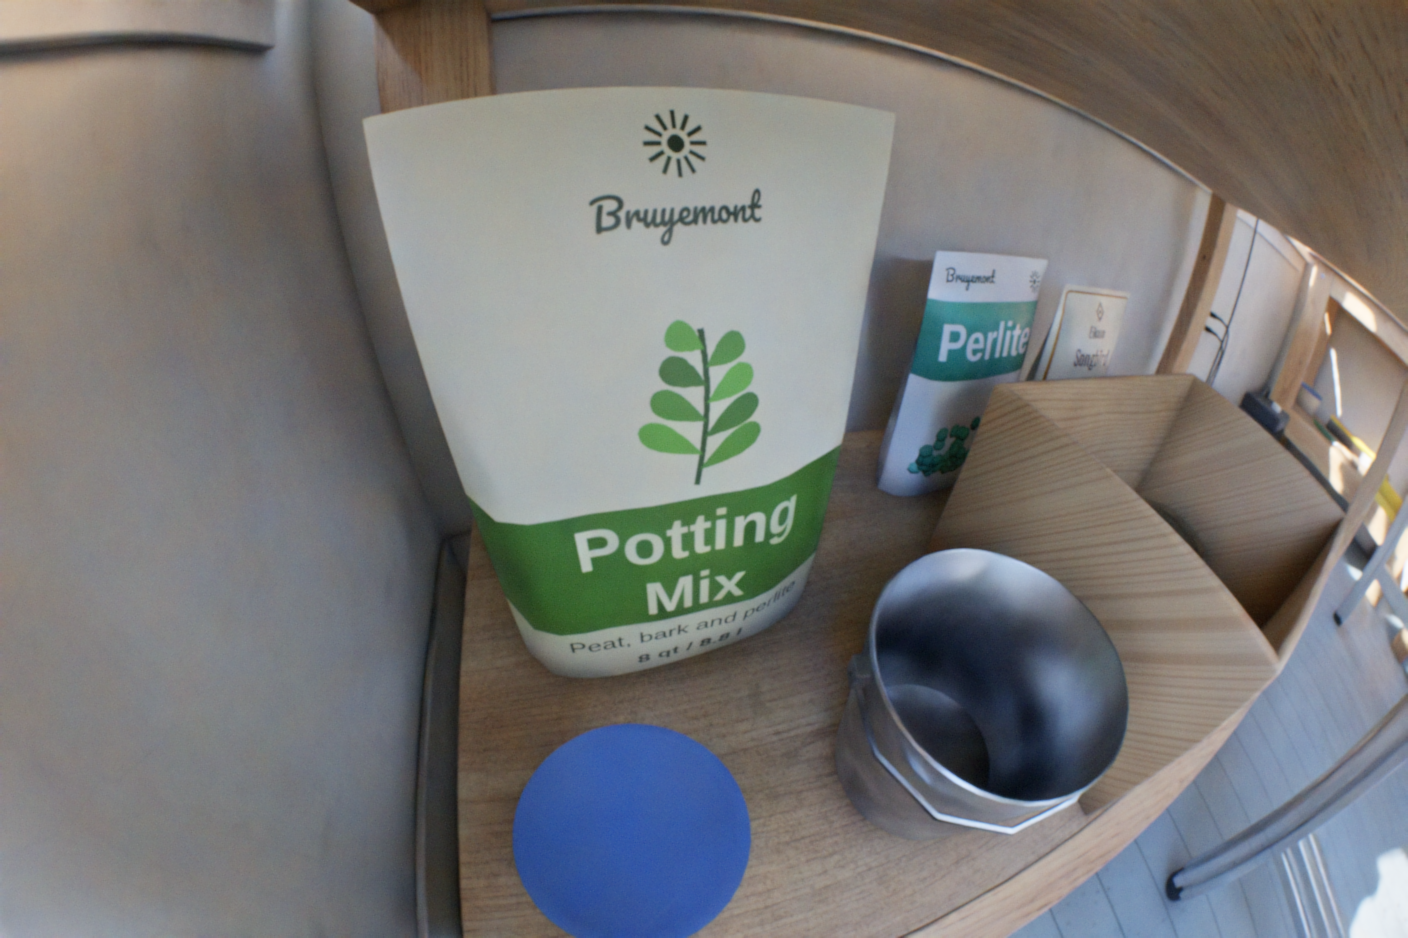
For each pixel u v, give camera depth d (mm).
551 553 268
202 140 173
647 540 278
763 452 267
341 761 286
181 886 103
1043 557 299
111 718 107
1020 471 313
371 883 261
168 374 176
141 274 148
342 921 208
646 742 250
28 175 52
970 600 293
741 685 360
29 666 69
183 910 96
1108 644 214
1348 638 404
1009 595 277
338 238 388
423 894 316
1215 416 366
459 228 176
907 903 226
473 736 322
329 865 224
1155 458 462
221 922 114
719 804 223
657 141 183
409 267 186
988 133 454
